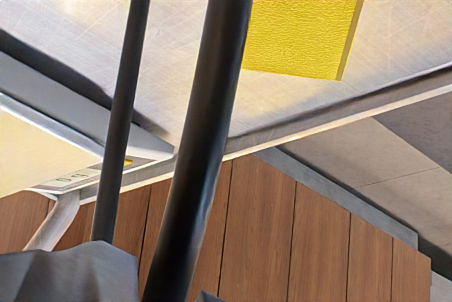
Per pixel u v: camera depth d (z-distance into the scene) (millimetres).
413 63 663
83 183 887
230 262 2493
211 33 77
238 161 2606
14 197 2232
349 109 720
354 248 2941
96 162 754
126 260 87
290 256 2693
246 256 2547
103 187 157
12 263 72
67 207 949
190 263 79
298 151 2849
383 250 3063
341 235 2903
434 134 2638
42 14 663
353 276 2904
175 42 676
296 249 2718
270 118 768
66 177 855
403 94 685
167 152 809
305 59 642
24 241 2121
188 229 78
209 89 77
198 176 77
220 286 2444
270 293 2590
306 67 652
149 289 80
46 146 736
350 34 606
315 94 722
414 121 2581
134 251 2245
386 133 2668
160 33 667
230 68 77
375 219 3173
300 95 726
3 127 713
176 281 79
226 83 77
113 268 83
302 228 2761
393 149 2758
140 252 2259
